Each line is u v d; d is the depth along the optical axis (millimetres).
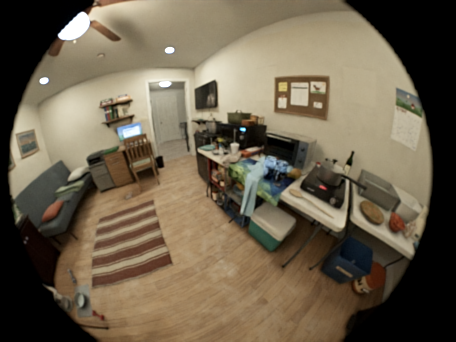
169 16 478
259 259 861
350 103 518
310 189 567
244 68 1264
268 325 316
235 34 953
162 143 4918
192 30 821
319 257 723
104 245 799
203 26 762
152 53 1183
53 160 955
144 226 1169
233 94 1629
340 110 623
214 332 306
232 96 1662
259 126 1217
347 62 351
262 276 710
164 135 4958
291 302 442
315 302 362
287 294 515
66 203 735
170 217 1344
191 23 675
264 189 704
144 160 1871
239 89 1497
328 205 473
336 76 509
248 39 962
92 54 487
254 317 399
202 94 2203
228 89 1670
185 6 379
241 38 1022
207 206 1534
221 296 583
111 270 586
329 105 692
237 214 1374
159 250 923
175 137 5313
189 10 448
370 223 274
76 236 725
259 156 1097
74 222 899
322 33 339
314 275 585
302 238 973
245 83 1369
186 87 2391
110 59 837
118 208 1384
